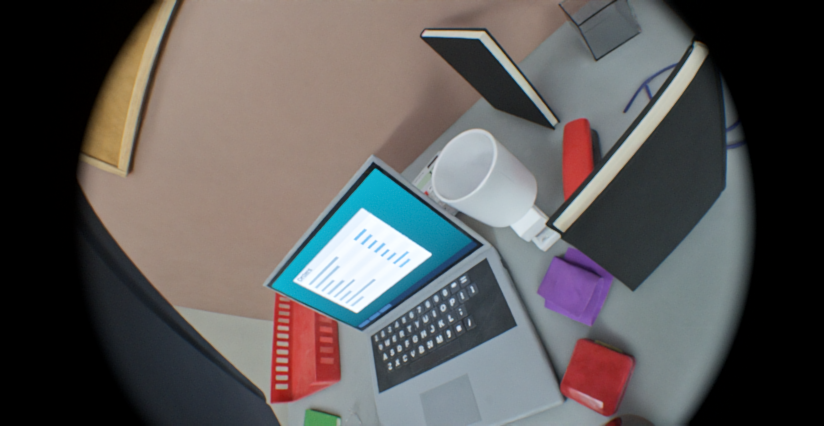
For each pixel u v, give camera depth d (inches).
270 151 24.15
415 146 26.50
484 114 22.46
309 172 26.71
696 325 9.79
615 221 7.30
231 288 40.41
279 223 31.44
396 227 16.55
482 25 19.12
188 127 20.84
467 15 18.46
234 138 22.49
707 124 6.62
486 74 16.00
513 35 19.95
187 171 23.91
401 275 18.99
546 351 13.83
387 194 15.21
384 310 21.30
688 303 10.26
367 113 23.08
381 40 18.91
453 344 17.05
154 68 16.85
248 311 47.06
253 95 20.13
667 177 7.20
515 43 20.45
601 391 10.54
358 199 15.42
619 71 15.34
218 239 31.66
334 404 24.38
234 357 43.97
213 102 19.83
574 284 13.13
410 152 26.94
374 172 14.44
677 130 6.12
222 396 2.42
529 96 15.49
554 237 14.95
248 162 24.56
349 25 17.79
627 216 7.44
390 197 15.32
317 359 24.25
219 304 43.62
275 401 27.41
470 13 18.38
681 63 5.68
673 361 9.98
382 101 22.49
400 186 14.92
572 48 18.21
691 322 9.96
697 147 7.04
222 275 37.43
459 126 24.19
